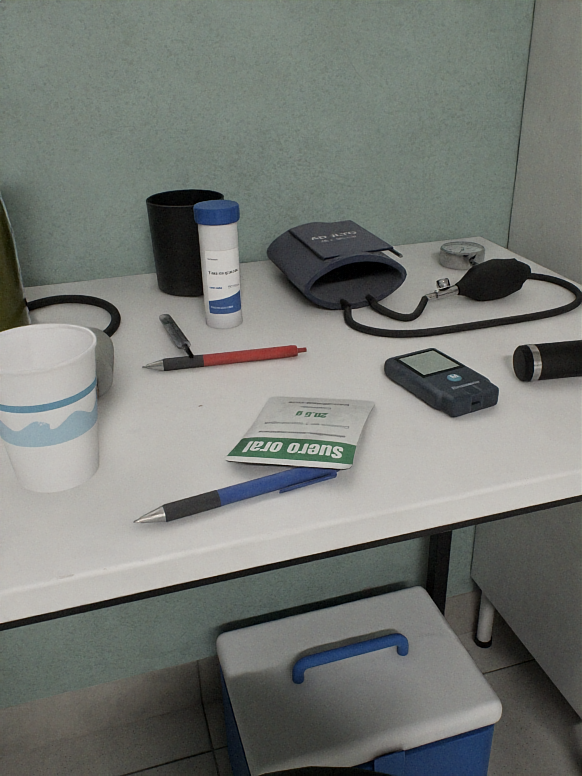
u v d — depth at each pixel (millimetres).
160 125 804
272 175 865
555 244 899
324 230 797
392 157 899
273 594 1153
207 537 415
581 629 971
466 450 491
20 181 787
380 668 972
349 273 803
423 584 1245
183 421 536
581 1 791
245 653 1000
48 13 728
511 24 871
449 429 516
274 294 780
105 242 841
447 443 499
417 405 549
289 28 801
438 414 536
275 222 891
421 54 855
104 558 400
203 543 410
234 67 801
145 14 754
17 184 788
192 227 741
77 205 815
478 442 500
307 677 961
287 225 897
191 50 781
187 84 795
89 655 1096
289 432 498
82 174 803
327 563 1159
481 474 465
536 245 936
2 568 395
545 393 562
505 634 1328
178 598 1099
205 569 411
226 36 785
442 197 942
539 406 543
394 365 578
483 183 951
